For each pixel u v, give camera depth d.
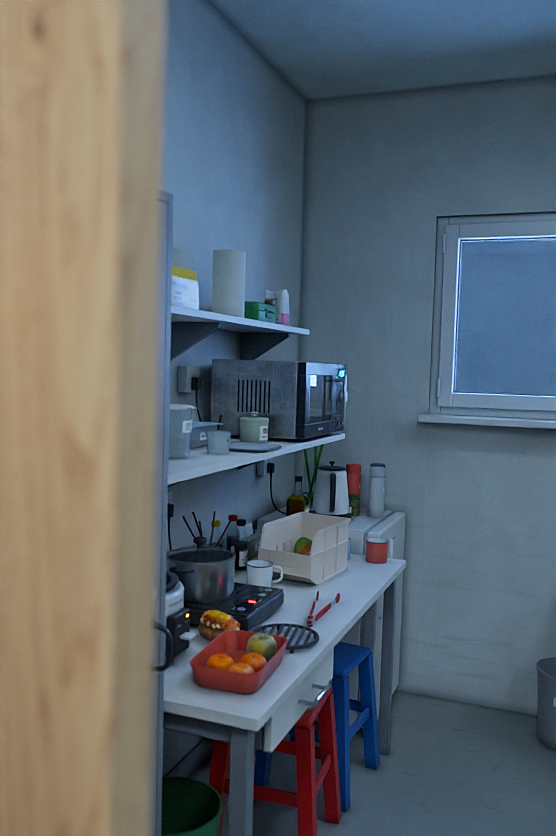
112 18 0.356
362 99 3.424
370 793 2.646
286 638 1.865
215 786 2.256
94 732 0.382
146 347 0.390
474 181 3.267
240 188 2.894
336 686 2.548
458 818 2.513
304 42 2.886
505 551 3.302
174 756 2.634
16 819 0.403
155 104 0.386
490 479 3.309
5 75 0.380
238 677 1.653
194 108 2.527
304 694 1.852
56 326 0.377
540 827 2.476
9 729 0.401
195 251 2.585
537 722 3.227
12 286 0.385
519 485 3.267
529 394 3.269
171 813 2.115
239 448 2.201
